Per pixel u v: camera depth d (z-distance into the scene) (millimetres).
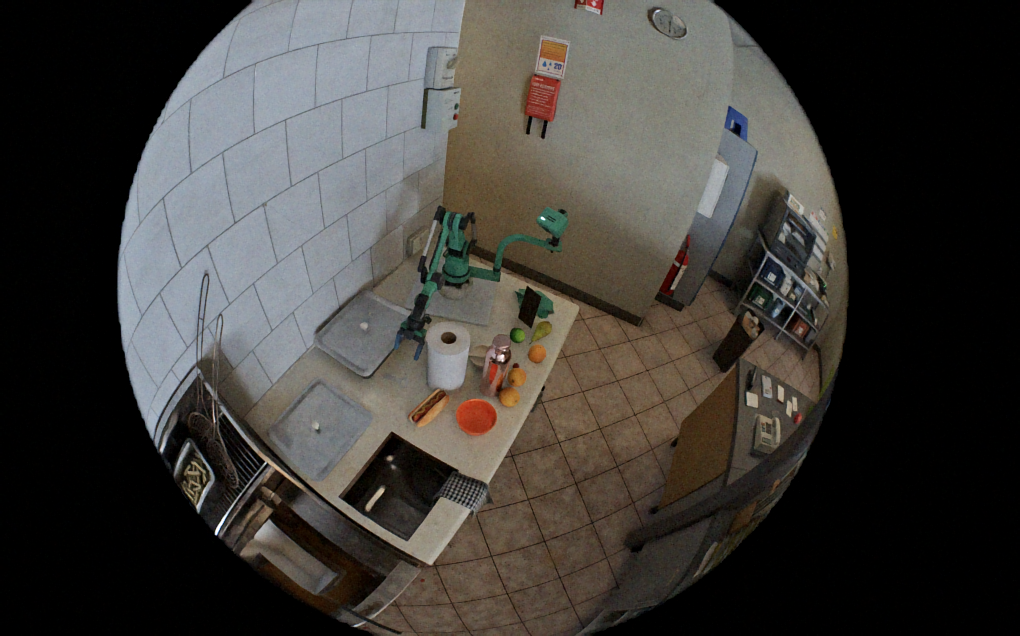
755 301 2858
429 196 1541
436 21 949
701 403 1668
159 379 469
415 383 1139
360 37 725
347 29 662
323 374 1100
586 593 1107
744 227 2907
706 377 2383
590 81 1844
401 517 1070
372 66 846
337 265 1156
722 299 3195
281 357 1024
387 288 1448
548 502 1640
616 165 2115
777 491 465
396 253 1492
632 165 2055
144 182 293
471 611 1020
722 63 1216
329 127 839
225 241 663
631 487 1701
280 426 912
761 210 2658
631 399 2211
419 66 1034
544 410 2111
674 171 1916
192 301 597
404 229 1471
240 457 662
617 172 2140
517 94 2136
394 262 1507
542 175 2431
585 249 2609
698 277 2660
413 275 1525
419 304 1038
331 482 820
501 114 2285
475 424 1045
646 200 2143
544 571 1278
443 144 1445
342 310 1241
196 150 452
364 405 1045
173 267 503
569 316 1455
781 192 2350
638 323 2718
